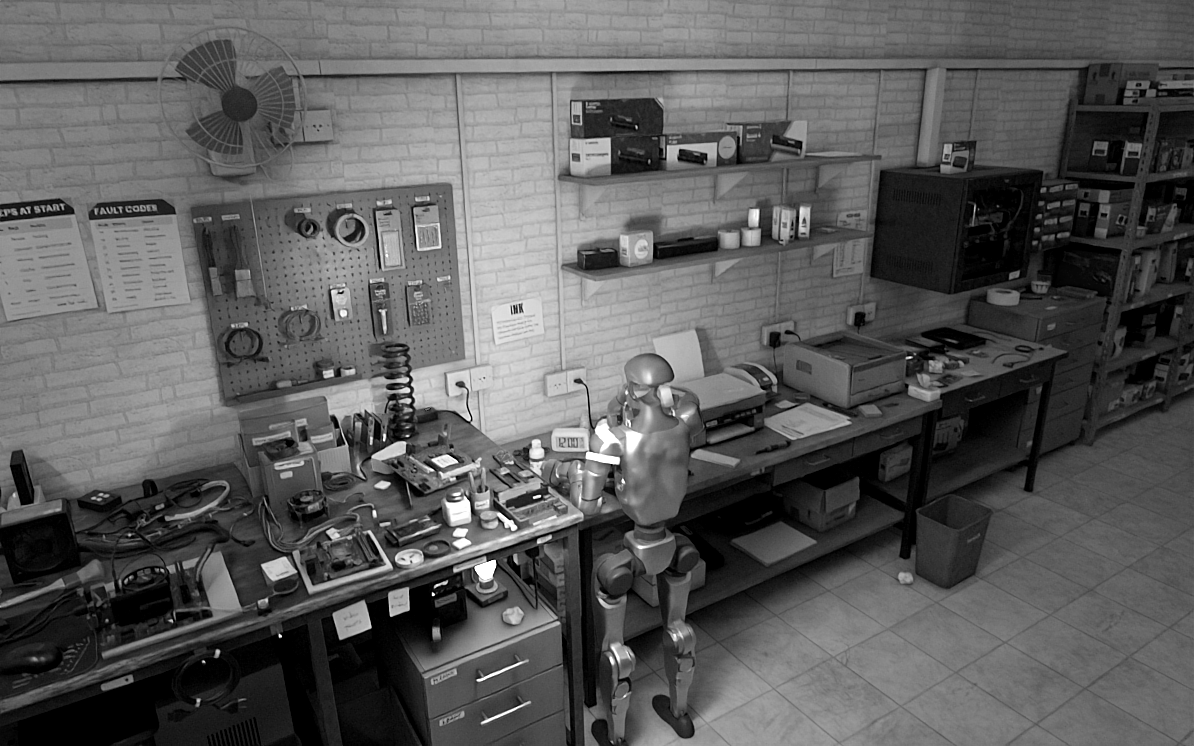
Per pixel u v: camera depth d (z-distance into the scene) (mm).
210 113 1938
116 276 2183
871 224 3768
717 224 3270
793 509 3522
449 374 2777
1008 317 4180
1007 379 3702
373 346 2611
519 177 2746
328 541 2025
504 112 2652
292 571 1883
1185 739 2561
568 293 2980
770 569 3167
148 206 2178
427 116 2520
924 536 3361
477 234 2721
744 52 3104
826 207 3577
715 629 3136
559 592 2816
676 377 3142
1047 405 3971
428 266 2636
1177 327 4973
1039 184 3619
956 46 3742
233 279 2327
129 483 2347
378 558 1924
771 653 2998
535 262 2870
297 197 2380
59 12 1960
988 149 4085
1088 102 4320
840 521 3474
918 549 3406
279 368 2468
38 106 1989
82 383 2211
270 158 2106
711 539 3384
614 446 2154
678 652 2504
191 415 2389
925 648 3006
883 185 3691
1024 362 3735
